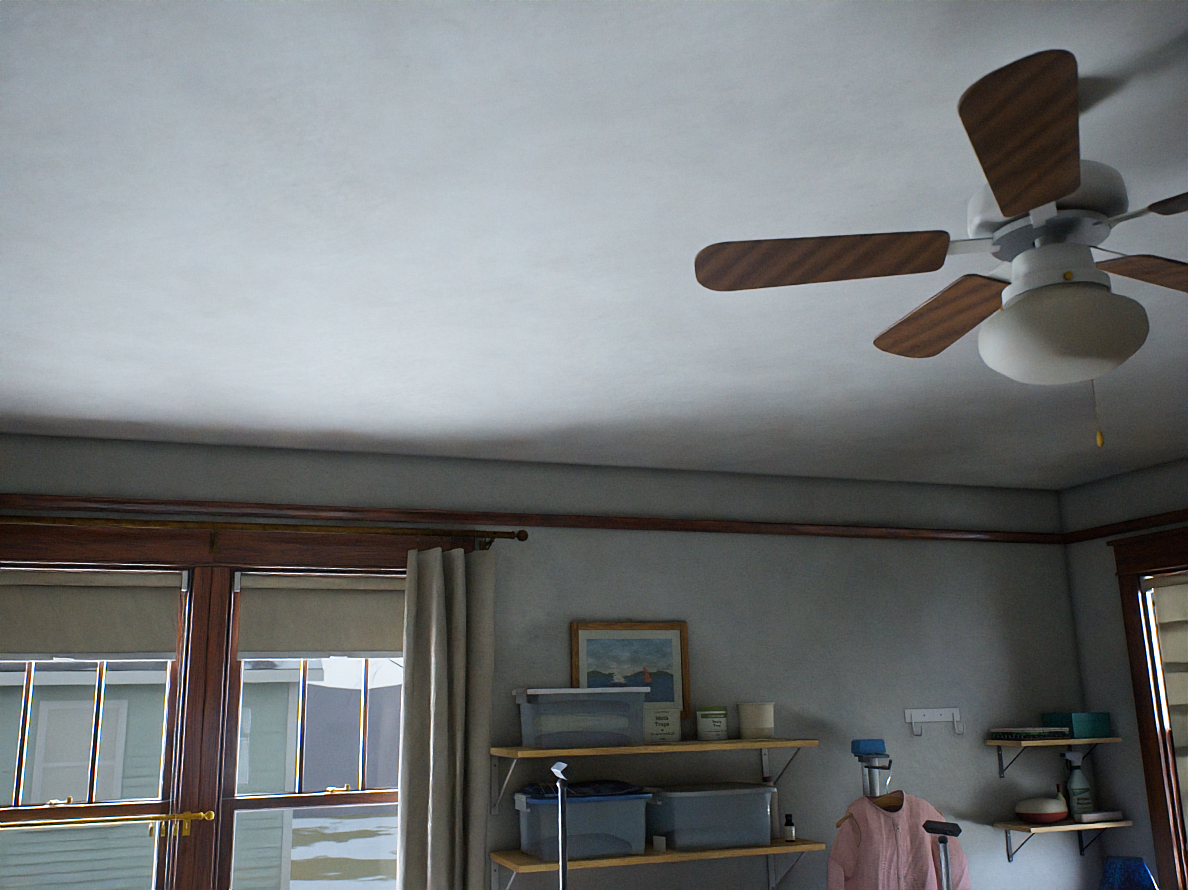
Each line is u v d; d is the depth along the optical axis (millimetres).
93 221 1996
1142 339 1546
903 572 4493
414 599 3653
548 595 3959
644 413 3410
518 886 3690
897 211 2029
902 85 1611
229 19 1422
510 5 1406
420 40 1476
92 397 3104
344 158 1788
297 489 3743
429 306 2457
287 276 2269
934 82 1605
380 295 2385
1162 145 1805
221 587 3571
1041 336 1522
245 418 3364
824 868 4079
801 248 1656
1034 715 4550
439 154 1782
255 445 3709
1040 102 1255
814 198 1969
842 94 1631
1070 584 4766
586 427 3567
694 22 1450
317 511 3731
